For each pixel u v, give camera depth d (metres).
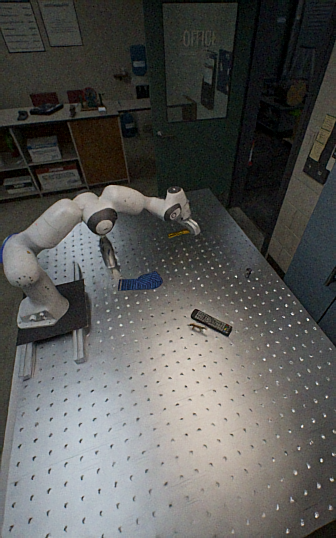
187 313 1.220
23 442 0.864
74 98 4.434
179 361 1.056
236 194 3.126
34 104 4.291
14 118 2.910
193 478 0.795
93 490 0.777
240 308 1.239
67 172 3.353
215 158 2.658
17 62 3.955
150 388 0.983
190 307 1.245
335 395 0.961
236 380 1.001
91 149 3.208
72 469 0.813
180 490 0.776
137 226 1.703
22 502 0.759
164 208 1.224
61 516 0.738
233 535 0.709
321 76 1.510
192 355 1.074
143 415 0.918
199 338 1.129
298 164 1.861
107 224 0.946
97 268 1.434
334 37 1.381
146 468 0.813
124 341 1.121
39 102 4.301
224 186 2.930
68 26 3.859
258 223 3.020
